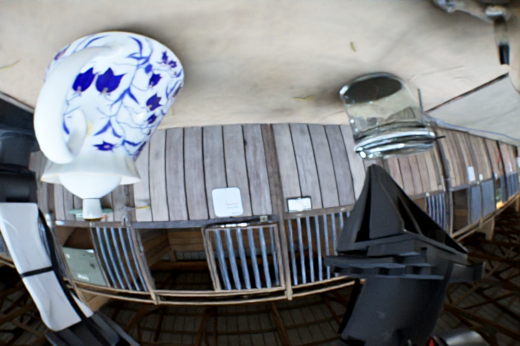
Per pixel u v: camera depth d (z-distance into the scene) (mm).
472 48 59
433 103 203
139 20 60
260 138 1597
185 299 3455
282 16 78
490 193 2126
